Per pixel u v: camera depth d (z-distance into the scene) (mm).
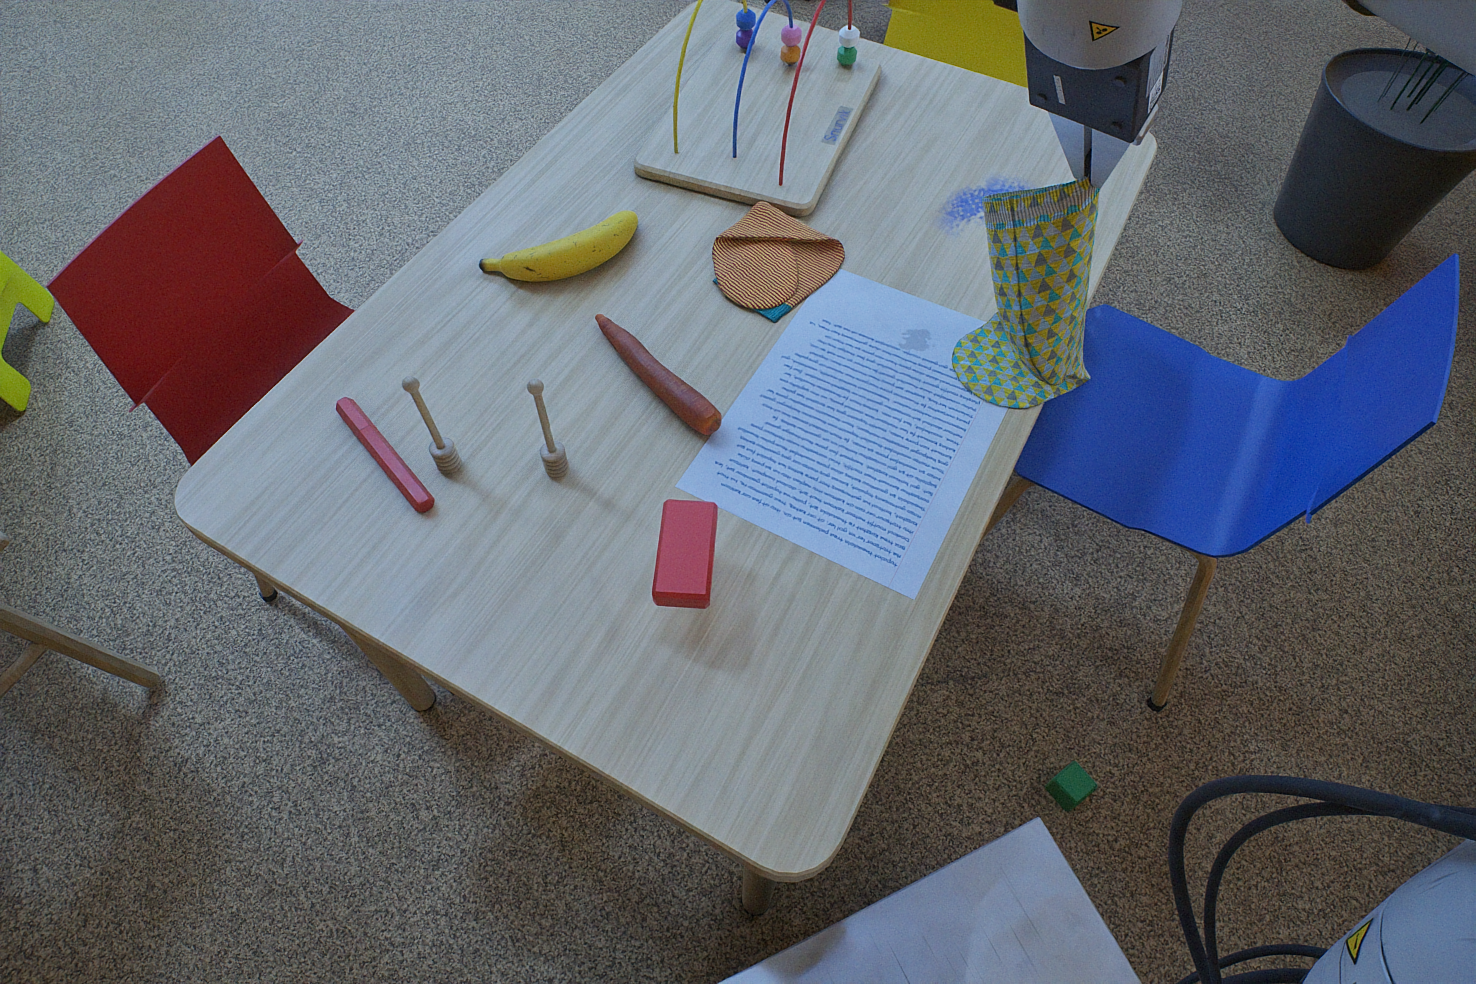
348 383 783
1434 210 1711
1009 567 1264
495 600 665
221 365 980
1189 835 1059
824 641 646
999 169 944
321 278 1593
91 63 2030
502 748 1123
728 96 991
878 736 607
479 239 886
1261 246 1638
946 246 878
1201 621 1217
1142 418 1024
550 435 691
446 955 992
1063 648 1196
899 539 693
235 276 969
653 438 749
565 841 1061
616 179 937
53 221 1703
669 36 1089
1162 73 445
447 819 1076
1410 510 1314
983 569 1262
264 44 2042
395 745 1126
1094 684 1168
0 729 1128
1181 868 376
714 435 750
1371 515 1310
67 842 1049
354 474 729
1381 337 871
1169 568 1263
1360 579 1249
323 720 1144
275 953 988
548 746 617
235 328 986
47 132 1875
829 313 828
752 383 782
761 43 1051
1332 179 1485
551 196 922
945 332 814
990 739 1128
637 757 600
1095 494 958
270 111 1884
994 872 712
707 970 985
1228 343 1501
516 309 833
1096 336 1083
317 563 683
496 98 1895
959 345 802
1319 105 1467
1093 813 1077
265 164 1780
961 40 1301
